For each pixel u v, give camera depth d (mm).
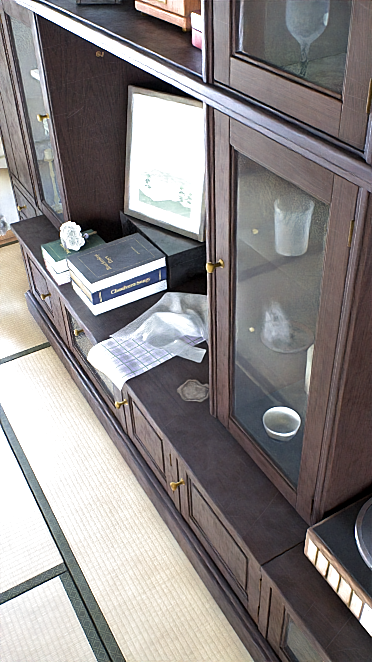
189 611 1627
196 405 1630
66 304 2022
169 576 1706
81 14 1513
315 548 1211
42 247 2096
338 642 1144
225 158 1122
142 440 1848
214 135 1133
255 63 957
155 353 1794
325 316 1016
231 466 1471
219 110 1073
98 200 2165
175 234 2071
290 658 1373
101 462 2025
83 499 1914
